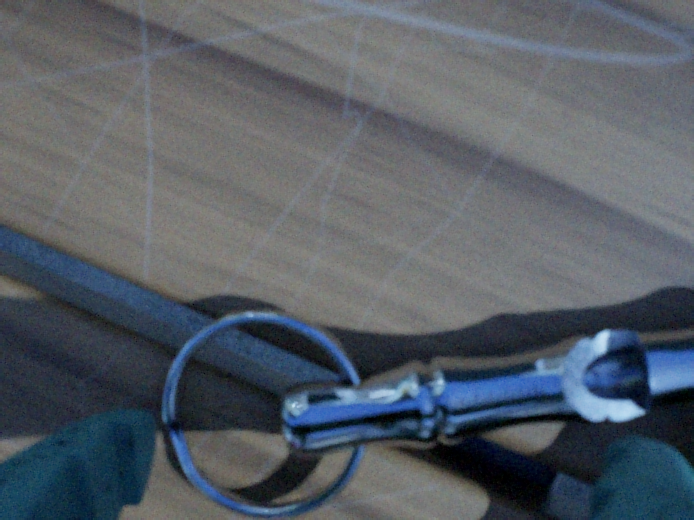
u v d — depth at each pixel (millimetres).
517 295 121
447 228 121
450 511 126
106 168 124
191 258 125
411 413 113
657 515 83
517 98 118
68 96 124
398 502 126
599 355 114
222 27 121
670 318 120
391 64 119
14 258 144
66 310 129
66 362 128
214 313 126
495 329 122
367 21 119
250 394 127
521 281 121
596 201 119
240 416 127
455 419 113
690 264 119
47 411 130
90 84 123
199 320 901
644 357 111
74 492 100
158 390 128
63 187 125
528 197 120
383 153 121
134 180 124
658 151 117
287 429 116
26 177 126
